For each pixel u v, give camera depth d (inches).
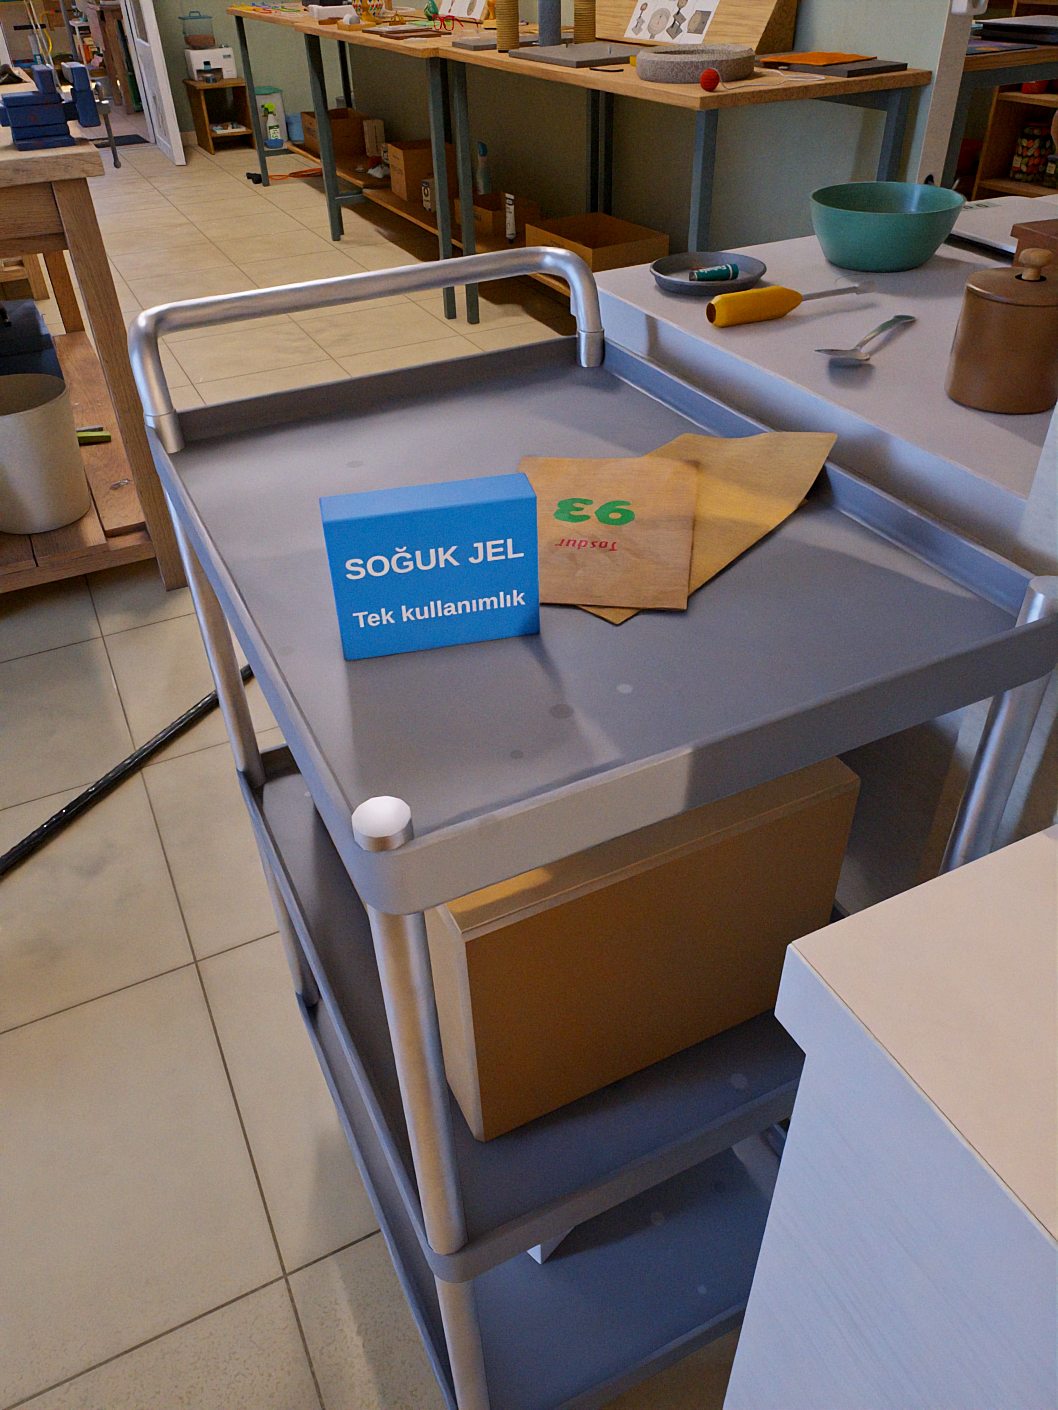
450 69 185.37
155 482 84.96
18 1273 44.65
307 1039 53.59
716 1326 36.03
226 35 274.48
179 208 218.24
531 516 20.94
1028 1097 11.41
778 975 29.81
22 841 64.66
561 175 160.83
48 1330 42.78
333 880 35.73
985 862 14.23
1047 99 170.43
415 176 177.35
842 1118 14.80
